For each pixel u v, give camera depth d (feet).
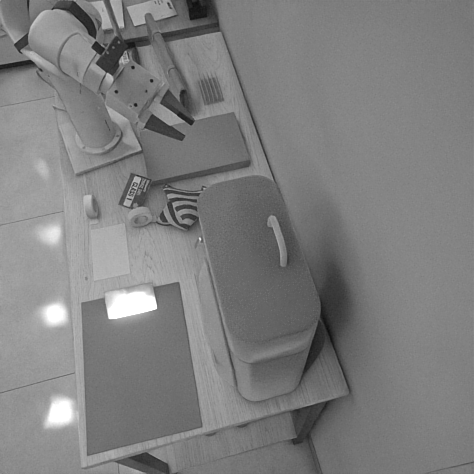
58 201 7.603
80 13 2.622
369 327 2.466
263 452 5.678
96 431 3.055
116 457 2.986
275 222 2.188
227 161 4.030
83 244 3.762
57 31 2.489
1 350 6.408
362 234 2.246
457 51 1.246
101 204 3.950
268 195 2.423
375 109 1.798
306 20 2.337
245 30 3.835
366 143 1.953
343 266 2.666
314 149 2.697
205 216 2.371
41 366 6.280
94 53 2.542
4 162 8.038
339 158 2.317
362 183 2.097
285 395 3.137
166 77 4.604
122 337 3.360
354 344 2.816
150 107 4.491
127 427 3.060
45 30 2.476
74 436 5.837
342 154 2.263
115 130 4.263
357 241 2.338
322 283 3.239
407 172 1.661
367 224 2.152
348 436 3.556
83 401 3.160
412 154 1.597
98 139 4.081
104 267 3.652
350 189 2.265
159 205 3.927
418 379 1.996
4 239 7.278
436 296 1.664
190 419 3.072
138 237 3.779
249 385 2.732
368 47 1.740
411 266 1.804
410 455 2.318
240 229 2.327
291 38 2.649
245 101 4.495
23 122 8.485
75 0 2.649
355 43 1.841
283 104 3.162
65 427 5.893
